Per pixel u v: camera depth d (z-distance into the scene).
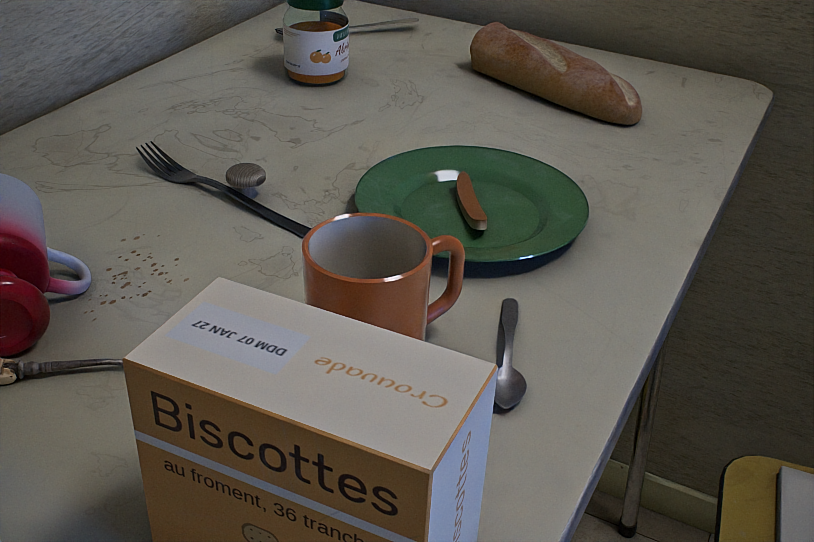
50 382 0.602
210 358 0.409
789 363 1.282
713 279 1.274
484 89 1.039
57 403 0.586
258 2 1.247
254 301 0.446
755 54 1.105
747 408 1.349
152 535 0.470
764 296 1.251
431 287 0.709
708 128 0.974
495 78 1.056
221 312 0.438
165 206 0.797
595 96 0.964
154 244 0.745
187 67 1.061
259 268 0.722
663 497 1.494
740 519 0.921
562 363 0.638
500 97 1.022
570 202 0.797
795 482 0.949
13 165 0.848
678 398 1.397
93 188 0.818
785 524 0.902
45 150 0.875
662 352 1.250
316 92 1.015
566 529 0.518
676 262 0.752
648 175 0.879
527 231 0.775
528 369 0.632
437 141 0.923
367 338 0.425
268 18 1.212
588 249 0.764
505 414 0.593
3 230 0.623
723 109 1.017
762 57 1.103
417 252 0.601
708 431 1.400
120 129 0.919
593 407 0.602
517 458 0.561
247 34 1.159
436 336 0.658
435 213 0.795
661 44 1.151
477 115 0.980
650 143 0.938
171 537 0.463
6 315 0.604
